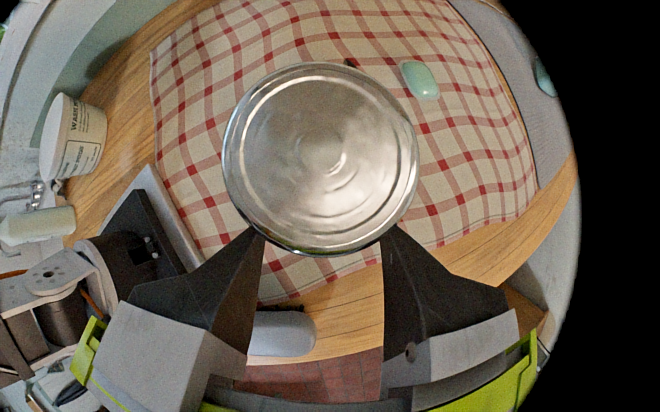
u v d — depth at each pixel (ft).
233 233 0.672
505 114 0.273
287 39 0.528
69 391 3.284
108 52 0.752
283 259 0.632
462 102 0.369
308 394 4.010
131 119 0.769
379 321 0.562
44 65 0.462
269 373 4.236
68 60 0.578
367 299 0.569
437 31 0.320
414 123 0.456
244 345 0.220
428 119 0.437
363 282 0.568
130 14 0.562
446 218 0.457
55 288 0.283
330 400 3.848
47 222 0.795
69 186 1.050
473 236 0.424
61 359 3.780
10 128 0.578
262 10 0.527
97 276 0.449
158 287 0.202
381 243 0.254
